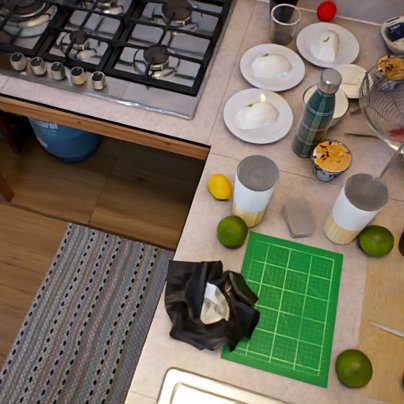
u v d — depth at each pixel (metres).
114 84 1.305
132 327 1.857
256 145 1.223
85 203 2.090
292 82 1.311
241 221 1.041
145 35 1.407
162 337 0.982
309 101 1.060
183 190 2.129
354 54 1.369
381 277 1.051
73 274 1.960
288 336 0.984
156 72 1.323
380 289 1.038
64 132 1.930
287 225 1.109
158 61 1.316
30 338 1.831
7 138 2.150
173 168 2.186
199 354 0.966
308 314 1.007
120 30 1.401
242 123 1.239
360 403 0.925
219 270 1.021
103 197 2.106
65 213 2.065
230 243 1.035
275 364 0.956
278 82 1.319
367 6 1.411
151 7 1.467
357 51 1.373
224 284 0.985
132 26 1.411
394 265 1.065
